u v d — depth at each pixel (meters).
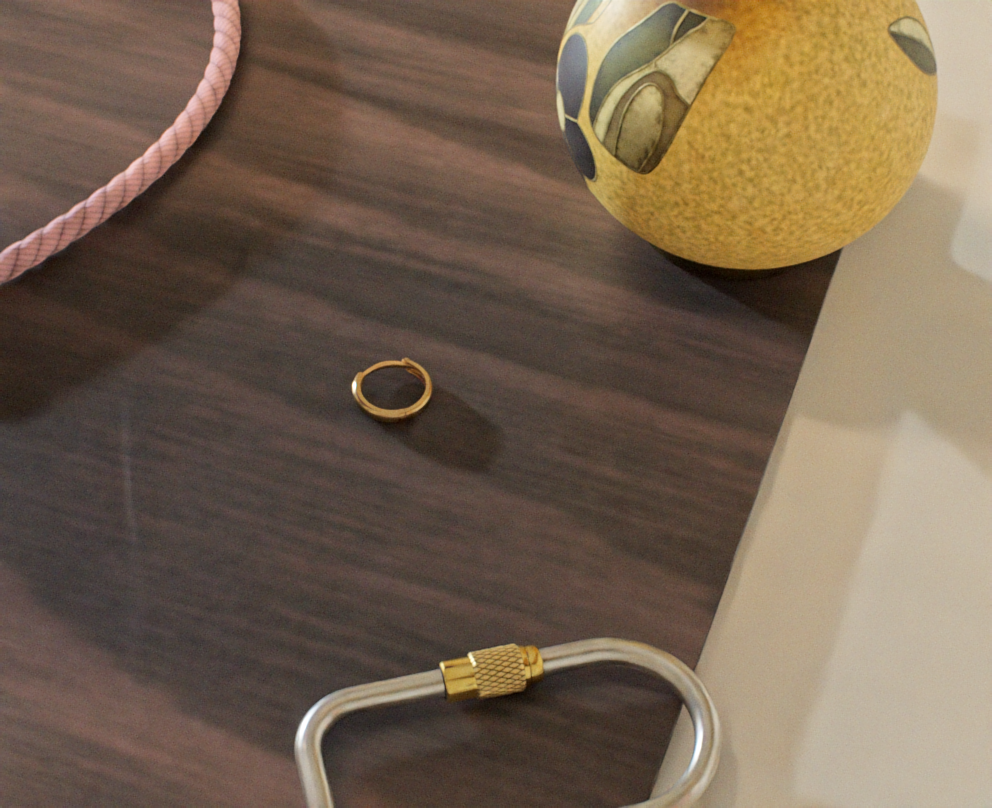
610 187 0.340
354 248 0.366
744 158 0.324
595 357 0.351
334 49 0.401
